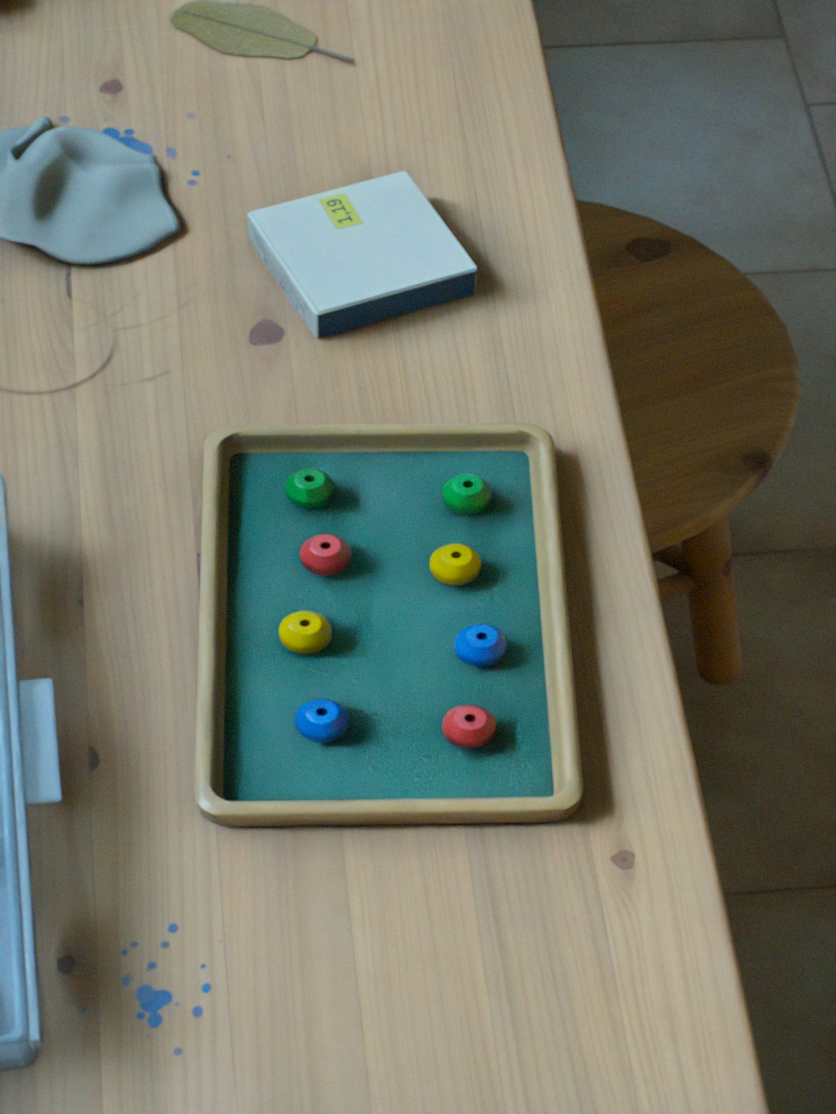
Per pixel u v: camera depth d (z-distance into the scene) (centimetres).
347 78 109.8
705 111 206.7
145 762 87.8
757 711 170.1
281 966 83.0
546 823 86.7
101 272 102.3
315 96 109.1
